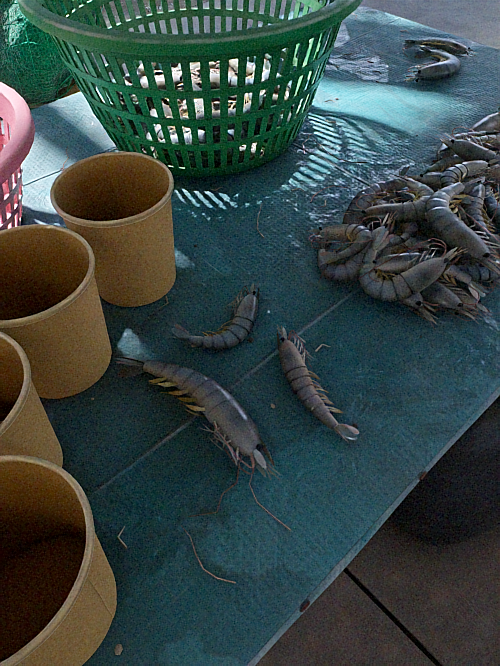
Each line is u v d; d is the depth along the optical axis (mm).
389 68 769
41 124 675
